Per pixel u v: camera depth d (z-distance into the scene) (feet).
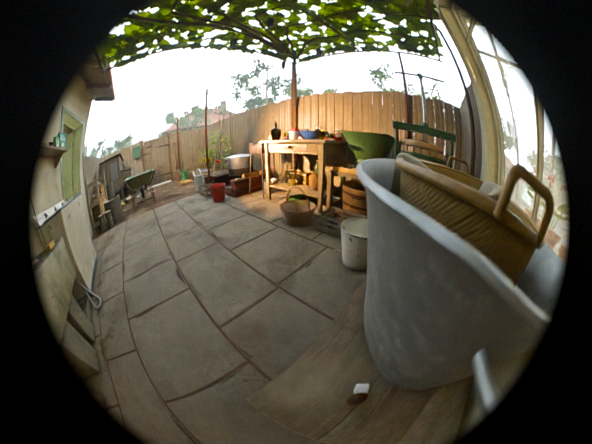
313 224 5.480
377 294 0.622
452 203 0.424
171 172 13.439
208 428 0.498
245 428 0.731
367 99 5.205
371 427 0.272
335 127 6.555
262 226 5.354
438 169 1.434
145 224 5.435
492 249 0.273
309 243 4.517
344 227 3.800
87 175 3.163
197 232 4.961
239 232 5.006
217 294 2.875
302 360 0.773
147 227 5.198
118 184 7.675
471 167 2.136
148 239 4.422
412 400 0.358
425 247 0.283
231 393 1.265
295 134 5.572
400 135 5.033
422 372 0.309
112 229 4.903
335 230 4.722
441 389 0.306
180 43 1.941
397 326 0.445
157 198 8.841
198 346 1.841
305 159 8.121
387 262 0.486
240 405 1.111
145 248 3.948
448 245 0.181
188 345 1.803
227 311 2.555
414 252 0.324
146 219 5.886
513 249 0.176
